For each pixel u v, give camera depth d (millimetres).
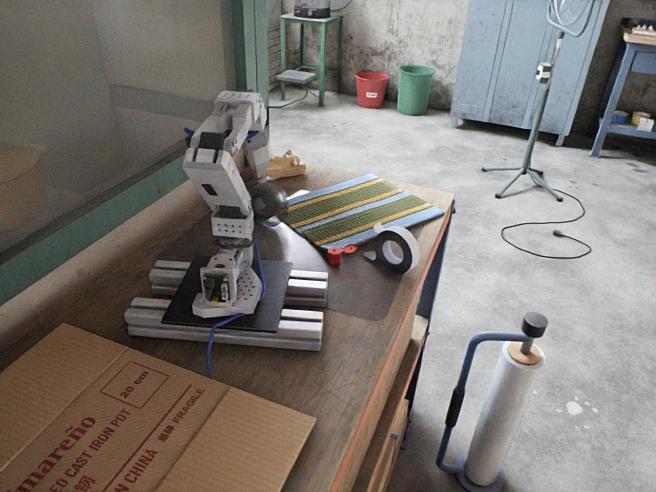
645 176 3379
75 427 562
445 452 1426
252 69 1162
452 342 1966
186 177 1029
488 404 1294
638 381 1825
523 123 3763
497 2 3418
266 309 694
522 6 3372
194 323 665
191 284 734
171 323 666
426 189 1131
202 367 665
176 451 543
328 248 880
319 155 3450
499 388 1236
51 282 783
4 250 701
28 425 558
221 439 555
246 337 689
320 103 4332
